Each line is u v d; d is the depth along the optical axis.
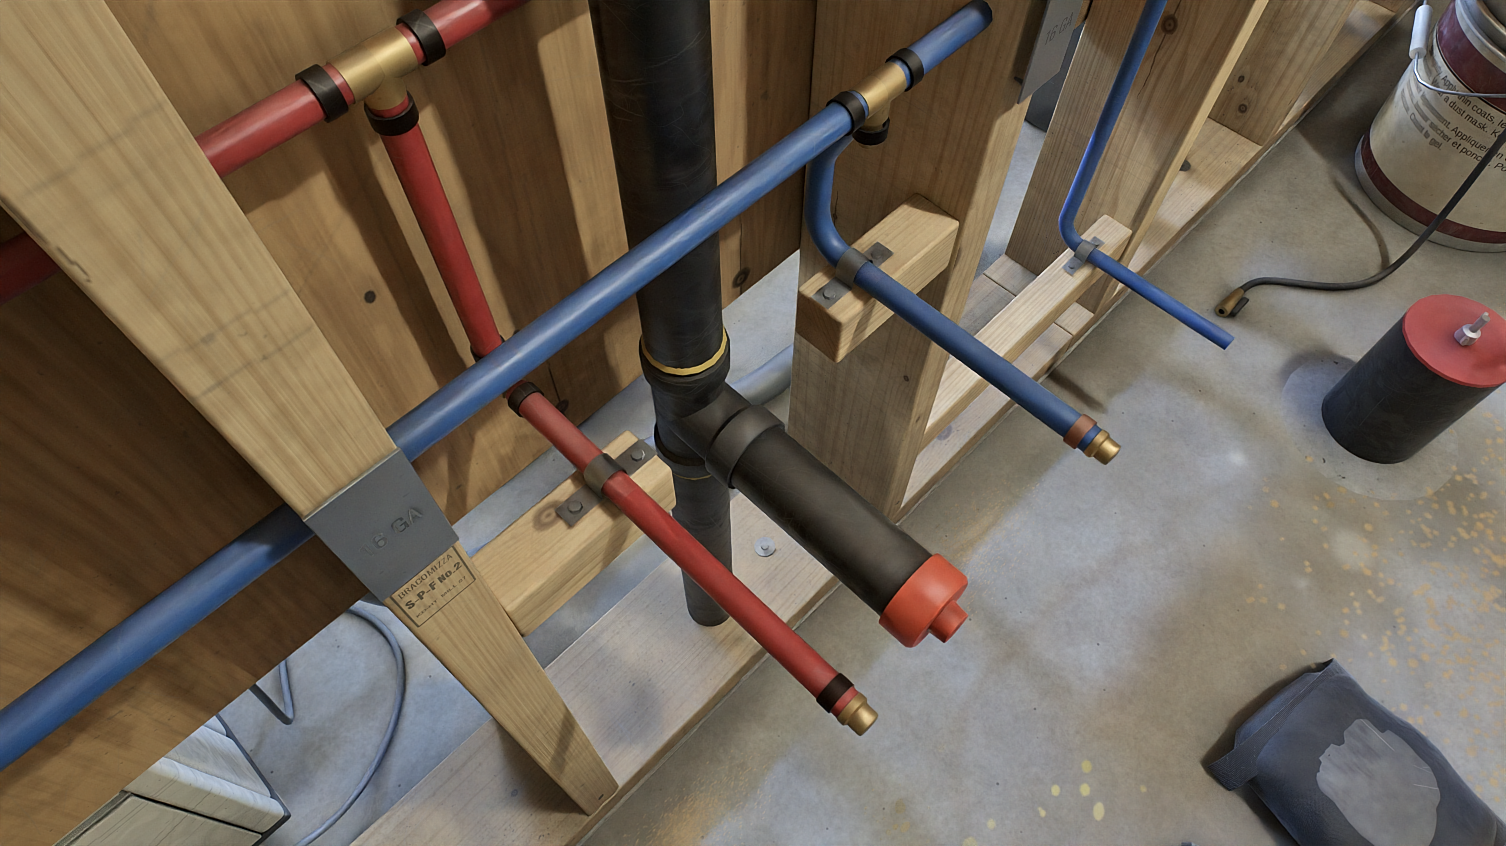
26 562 0.415
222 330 0.243
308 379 0.276
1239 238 1.286
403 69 0.358
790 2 0.565
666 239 0.409
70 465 0.401
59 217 0.196
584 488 0.510
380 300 0.472
